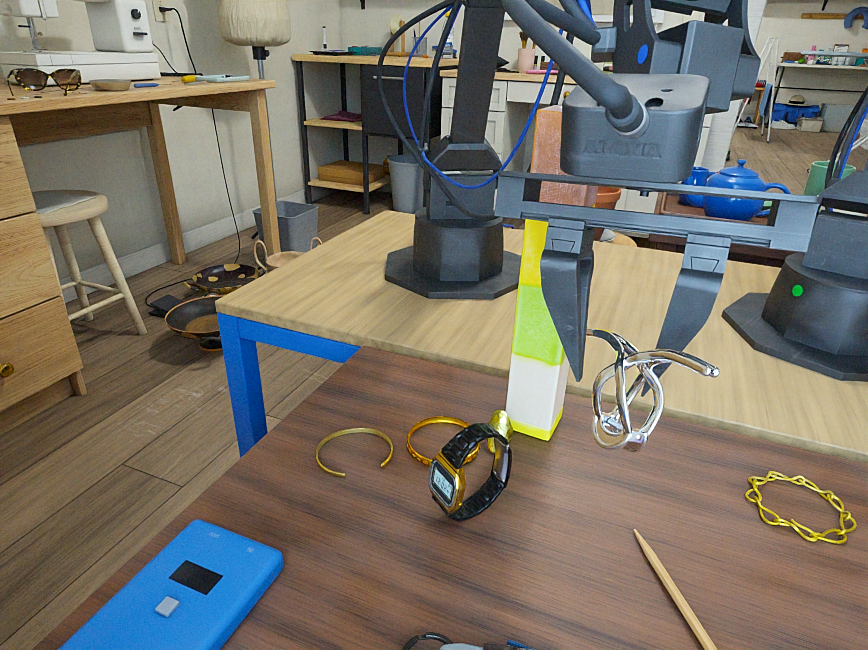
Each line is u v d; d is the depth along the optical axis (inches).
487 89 25.99
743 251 40.26
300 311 26.86
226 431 55.43
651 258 34.93
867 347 23.64
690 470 17.27
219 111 100.44
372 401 20.05
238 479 16.37
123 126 80.02
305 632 12.24
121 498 47.14
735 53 9.77
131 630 11.51
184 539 13.61
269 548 13.46
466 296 28.60
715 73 9.79
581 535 14.87
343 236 37.04
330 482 16.36
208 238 103.38
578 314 12.05
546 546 14.51
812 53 160.32
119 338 71.42
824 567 14.17
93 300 81.13
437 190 29.26
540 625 12.55
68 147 76.46
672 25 105.68
